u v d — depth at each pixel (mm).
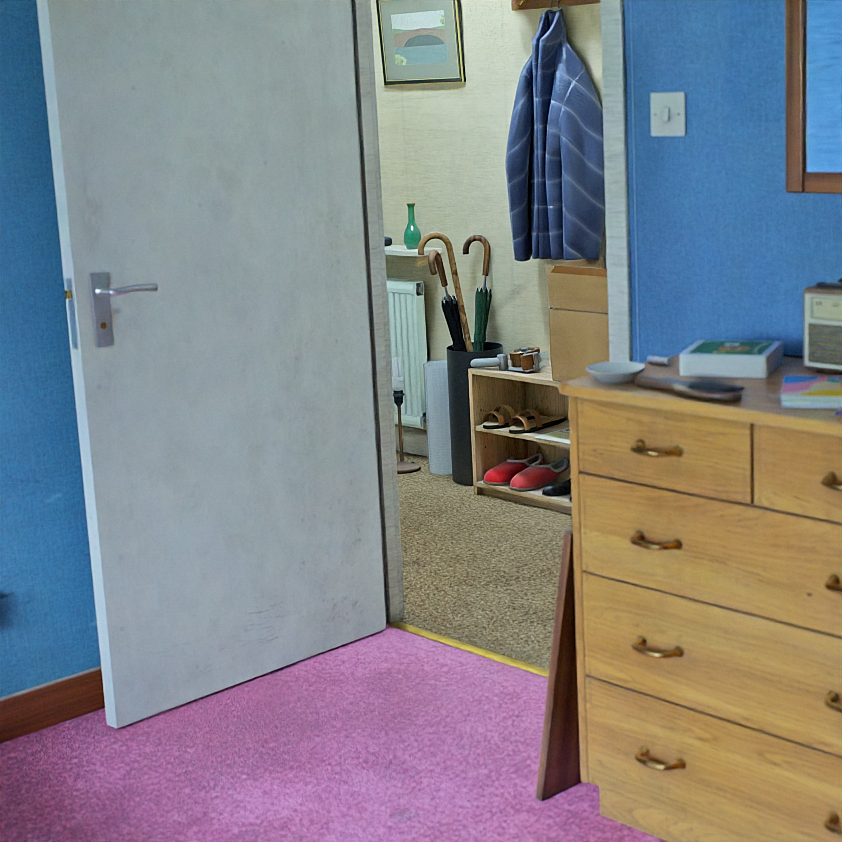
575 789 3236
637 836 3029
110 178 3464
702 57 3141
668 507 2809
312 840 3081
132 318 3545
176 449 3669
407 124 5874
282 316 3842
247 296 3761
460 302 5513
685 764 2885
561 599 3042
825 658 2616
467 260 5766
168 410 3641
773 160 3061
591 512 2950
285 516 3921
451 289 5856
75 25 3361
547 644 4054
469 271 5769
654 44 3222
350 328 3999
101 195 3453
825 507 2563
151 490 3633
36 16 3472
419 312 5908
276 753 3488
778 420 2584
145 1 3474
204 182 3638
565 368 5082
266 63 3722
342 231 3944
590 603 2993
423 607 4384
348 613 4107
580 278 4956
